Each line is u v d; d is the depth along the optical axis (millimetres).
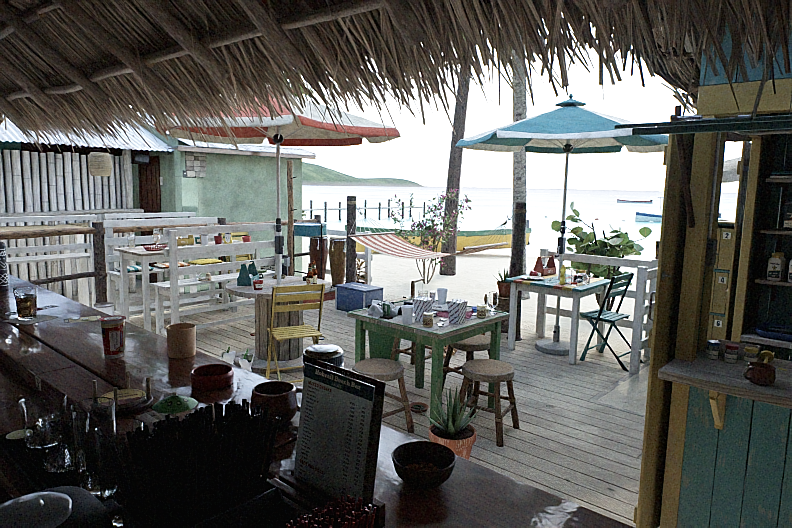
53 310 2132
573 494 3074
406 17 1671
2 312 2084
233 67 2520
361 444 781
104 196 8210
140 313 7050
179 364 1534
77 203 7936
